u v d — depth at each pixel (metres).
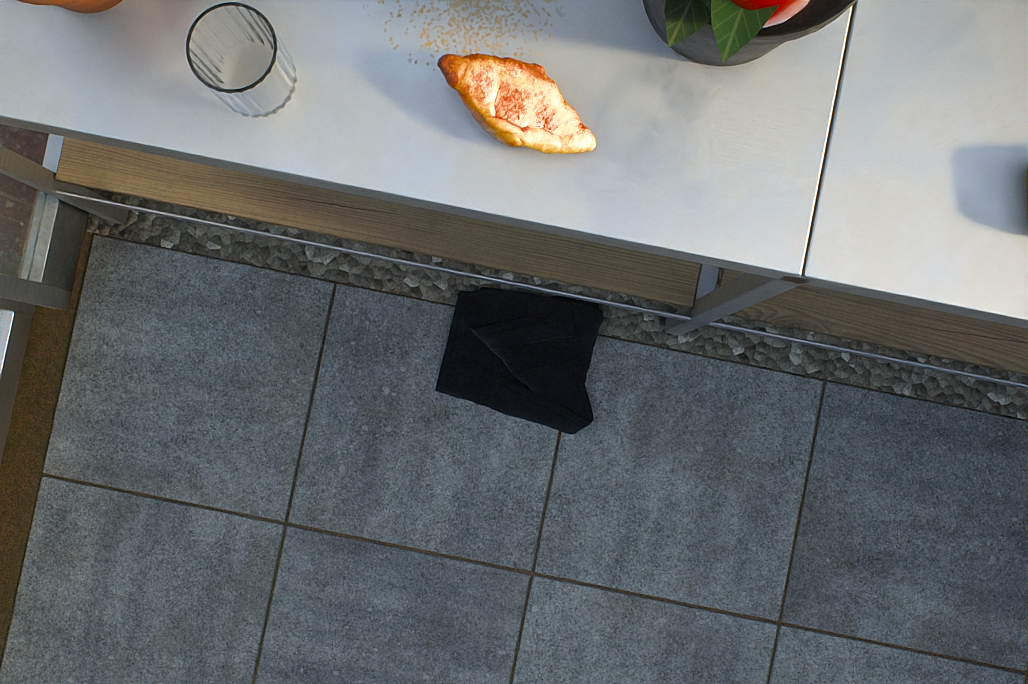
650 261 1.538
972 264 0.996
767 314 1.535
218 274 1.838
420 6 1.004
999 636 1.817
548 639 1.816
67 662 1.816
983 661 1.816
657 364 1.833
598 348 1.834
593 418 1.801
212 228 1.843
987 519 1.824
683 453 1.828
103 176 1.542
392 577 1.821
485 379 1.822
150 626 1.818
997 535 1.823
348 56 1.002
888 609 1.819
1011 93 1.001
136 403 1.830
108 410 1.830
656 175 0.998
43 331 1.839
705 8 0.790
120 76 1.002
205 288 1.837
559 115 0.968
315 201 1.541
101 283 1.838
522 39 1.003
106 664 1.816
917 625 1.818
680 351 1.838
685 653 1.815
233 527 1.824
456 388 1.817
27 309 1.797
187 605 1.819
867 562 1.822
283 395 1.831
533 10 1.004
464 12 1.004
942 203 0.998
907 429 1.830
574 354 1.820
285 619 1.818
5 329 1.752
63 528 1.824
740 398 1.831
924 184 0.998
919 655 1.816
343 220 1.540
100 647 1.817
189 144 0.999
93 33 1.003
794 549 1.826
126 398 1.831
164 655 1.816
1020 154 0.999
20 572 1.825
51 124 1.000
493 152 0.999
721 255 0.996
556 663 1.814
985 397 1.833
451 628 1.818
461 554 1.821
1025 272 0.995
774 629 1.816
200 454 1.827
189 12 1.004
